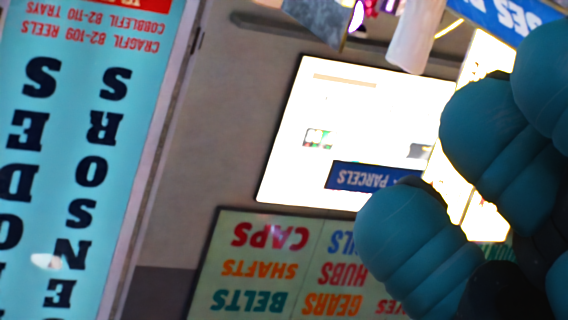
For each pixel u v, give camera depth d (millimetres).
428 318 150
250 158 9395
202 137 9106
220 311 9862
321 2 2938
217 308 9834
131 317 9564
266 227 9685
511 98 142
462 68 2343
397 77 9618
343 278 10319
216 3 8644
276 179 9526
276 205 9720
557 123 125
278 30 8749
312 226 9899
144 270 9415
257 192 9520
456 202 2335
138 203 4361
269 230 9713
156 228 9288
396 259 150
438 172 2386
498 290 148
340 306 10453
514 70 128
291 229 9812
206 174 9274
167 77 4182
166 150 4439
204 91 8932
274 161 9438
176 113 4388
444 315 149
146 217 4532
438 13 371
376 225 151
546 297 151
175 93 4290
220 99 9027
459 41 9821
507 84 145
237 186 9459
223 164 9305
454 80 9983
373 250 152
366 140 9763
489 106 141
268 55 9045
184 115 8946
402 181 159
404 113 9817
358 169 7431
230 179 9398
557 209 138
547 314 150
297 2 3041
